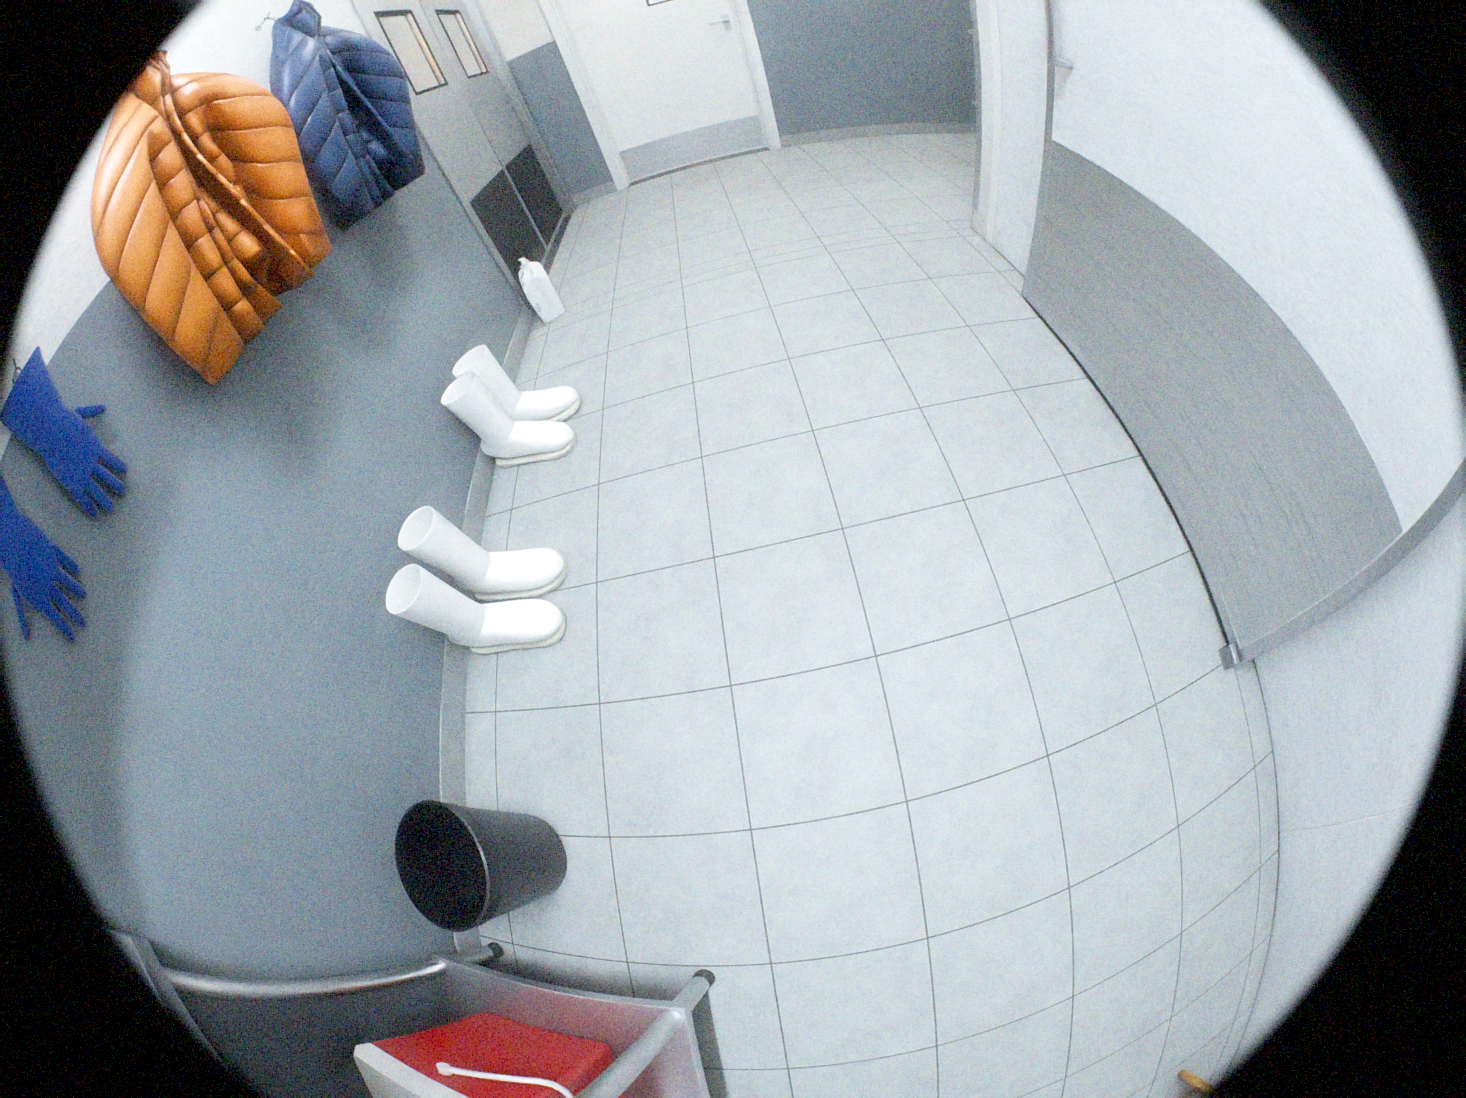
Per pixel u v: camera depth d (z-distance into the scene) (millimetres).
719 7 1583
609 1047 408
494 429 1239
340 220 663
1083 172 713
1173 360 693
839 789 772
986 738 747
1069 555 870
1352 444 222
